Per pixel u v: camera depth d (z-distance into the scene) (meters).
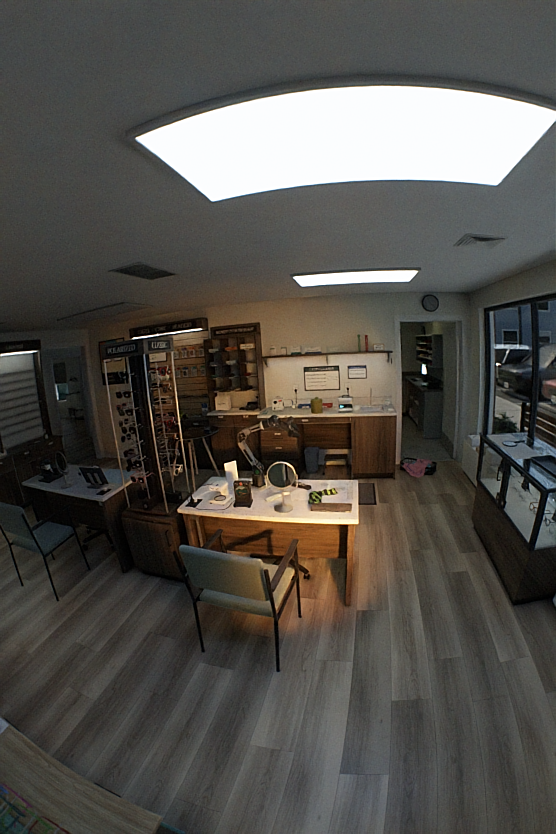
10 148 0.508
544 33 0.169
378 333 4.365
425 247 2.008
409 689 1.283
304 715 1.224
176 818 0.580
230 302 4.541
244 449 2.406
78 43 0.268
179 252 1.927
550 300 2.109
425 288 3.807
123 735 1.012
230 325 4.776
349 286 3.736
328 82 0.507
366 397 4.568
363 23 0.314
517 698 0.974
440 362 5.476
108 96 0.470
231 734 1.111
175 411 5.285
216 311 4.812
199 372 5.049
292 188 1.118
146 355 2.288
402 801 0.624
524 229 1.368
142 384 2.305
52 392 6.343
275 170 0.968
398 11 0.262
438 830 0.406
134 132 0.628
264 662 1.620
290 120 0.670
